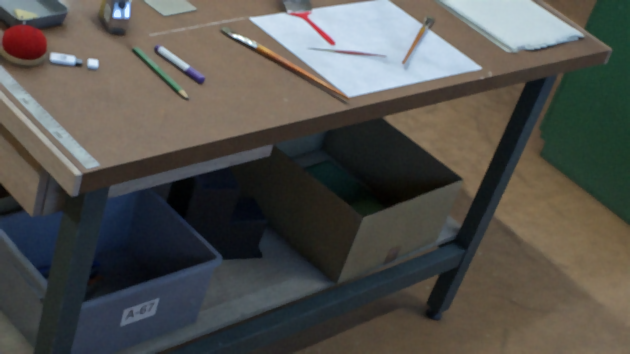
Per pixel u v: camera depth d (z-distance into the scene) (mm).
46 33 2086
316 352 3041
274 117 2082
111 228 2628
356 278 3343
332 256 2808
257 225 2740
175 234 2554
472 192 3911
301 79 2223
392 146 3113
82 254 2015
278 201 2884
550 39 2731
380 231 2817
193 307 2521
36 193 1959
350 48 2390
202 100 2056
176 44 2191
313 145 3250
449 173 3009
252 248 2784
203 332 2563
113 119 1926
